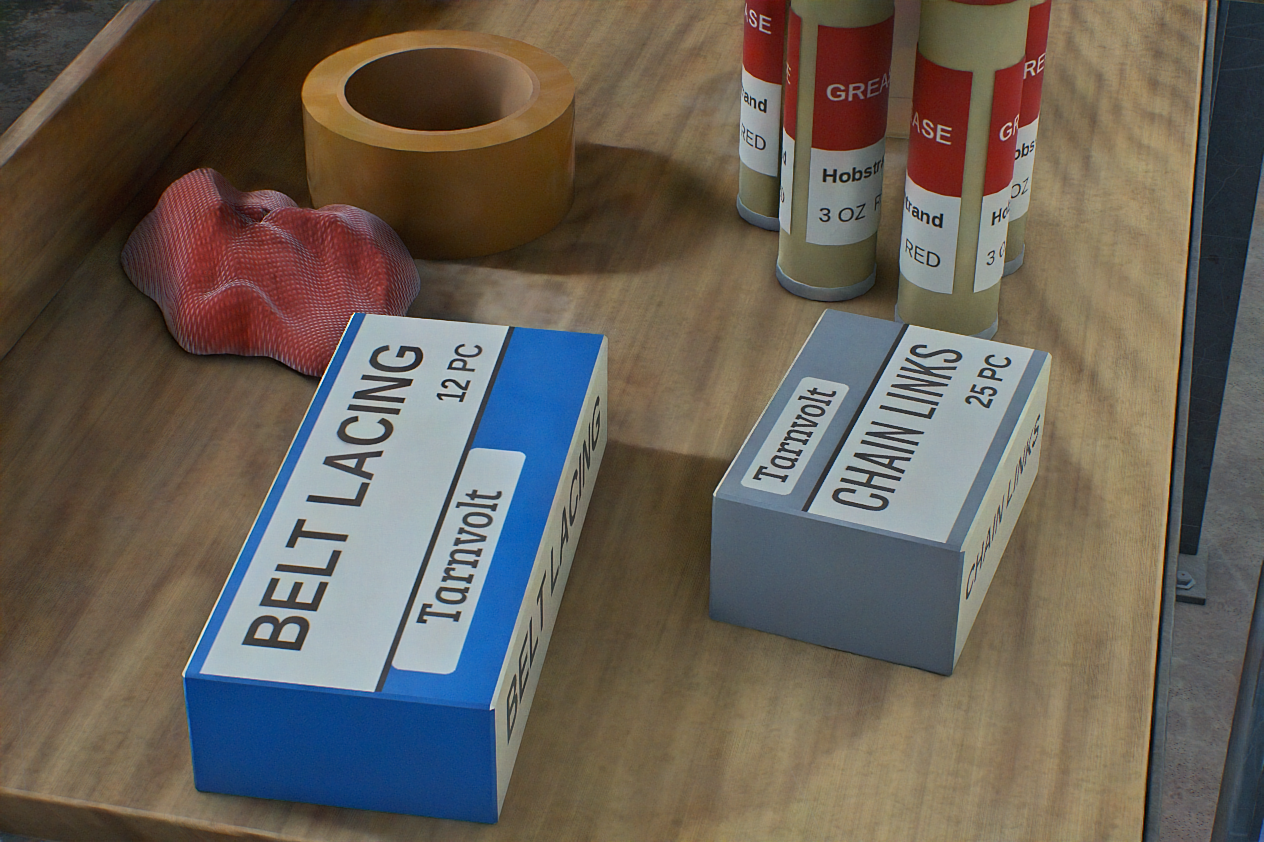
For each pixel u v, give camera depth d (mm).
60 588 808
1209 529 1689
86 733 749
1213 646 1584
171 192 943
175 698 763
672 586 812
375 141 967
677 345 935
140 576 814
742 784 733
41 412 894
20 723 753
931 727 755
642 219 1015
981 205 901
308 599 731
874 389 819
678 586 812
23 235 924
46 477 860
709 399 905
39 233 938
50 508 845
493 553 751
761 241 1001
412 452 795
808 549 767
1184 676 1559
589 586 812
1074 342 939
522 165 978
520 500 774
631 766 739
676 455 875
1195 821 1449
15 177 911
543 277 976
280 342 913
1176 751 1500
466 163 965
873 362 833
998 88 875
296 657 709
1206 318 1556
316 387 909
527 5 1188
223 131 1077
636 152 1064
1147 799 760
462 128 1057
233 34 1112
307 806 723
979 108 878
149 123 1030
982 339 846
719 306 959
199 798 726
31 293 938
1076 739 751
